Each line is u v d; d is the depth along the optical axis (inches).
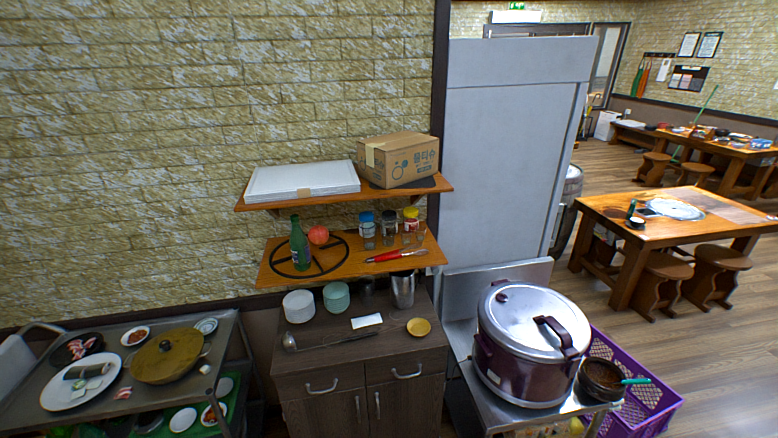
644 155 184.35
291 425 54.54
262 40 42.98
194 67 42.79
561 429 55.99
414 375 51.72
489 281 66.67
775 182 168.33
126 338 53.91
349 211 56.24
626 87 258.05
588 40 50.37
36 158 44.39
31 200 46.47
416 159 43.94
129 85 42.35
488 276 65.99
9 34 38.02
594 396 52.65
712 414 74.56
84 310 56.05
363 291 57.76
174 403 44.15
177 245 53.76
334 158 51.57
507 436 56.48
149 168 47.62
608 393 51.45
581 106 55.18
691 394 78.82
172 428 53.29
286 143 49.23
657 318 100.26
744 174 182.71
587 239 113.74
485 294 57.43
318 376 50.33
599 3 235.80
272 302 61.04
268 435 72.65
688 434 70.94
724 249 101.86
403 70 47.49
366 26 44.13
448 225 61.32
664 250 124.90
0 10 36.95
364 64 46.22
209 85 44.12
